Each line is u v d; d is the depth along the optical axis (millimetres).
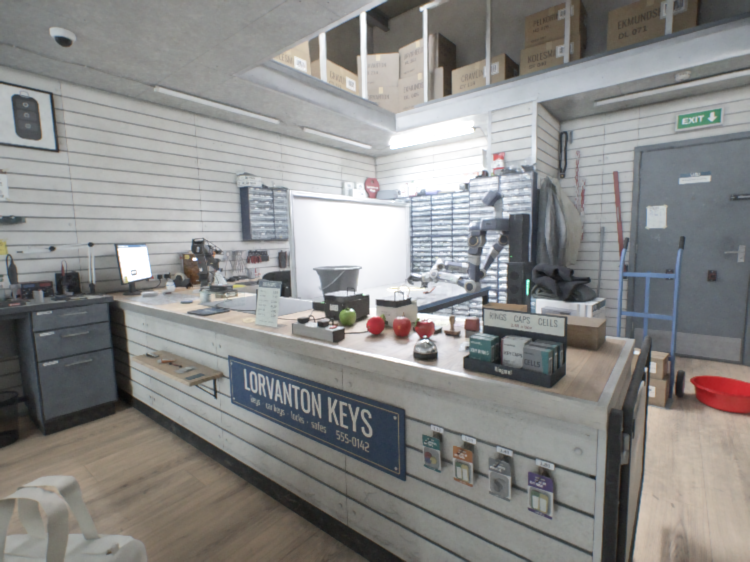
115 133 3108
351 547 1488
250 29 2211
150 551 1503
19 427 2569
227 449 2010
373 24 5490
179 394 2310
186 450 2233
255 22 2141
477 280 2479
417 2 5003
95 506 1771
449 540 1190
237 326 1766
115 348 2945
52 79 2782
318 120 3909
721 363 3486
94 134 2997
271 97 3257
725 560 1399
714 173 3423
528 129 3541
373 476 1367
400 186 5516
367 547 1432
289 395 1614
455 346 1356
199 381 1860
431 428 1186
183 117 3522
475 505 1121
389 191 5465
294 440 1637
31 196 2724
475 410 1089
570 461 942
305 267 2876
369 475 1379
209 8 2004
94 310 2567
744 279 3372
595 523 919
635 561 1404
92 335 2565
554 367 1009
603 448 891
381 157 5672
